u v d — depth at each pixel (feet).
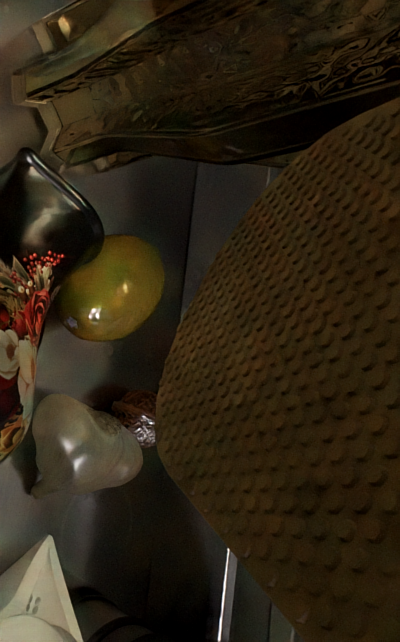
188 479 0.397
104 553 1.243
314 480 0.278
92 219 0.887
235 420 0.376
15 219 0.836
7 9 1.063
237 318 0.447
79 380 1.189
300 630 0.242
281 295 0.398
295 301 0.377
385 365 0.270
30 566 0.928
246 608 1.195
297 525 0.271
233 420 0.376
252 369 0.387
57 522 1.164
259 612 1.171
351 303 0.318
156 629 1.291
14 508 1.100
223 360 0.435
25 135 1.094
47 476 1.048
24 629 0.877
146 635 1.054
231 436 0.366
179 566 1.265
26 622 0.882
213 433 0.394
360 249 0.331
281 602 0.260
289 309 0.374
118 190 1.241
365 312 0.303
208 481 0.369
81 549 1.204
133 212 1.269
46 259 0.842
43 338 1.131
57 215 0.859
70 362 1.174
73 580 1.193
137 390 1.237
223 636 1.170
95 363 1.214
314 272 0.371
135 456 1.035
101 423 1.037
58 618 0.929
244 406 0.374
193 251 1.360
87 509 1.211
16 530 1.105
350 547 0.238
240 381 0.395
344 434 0.274
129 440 1.055
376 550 0.226
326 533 0.253
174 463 0.430
